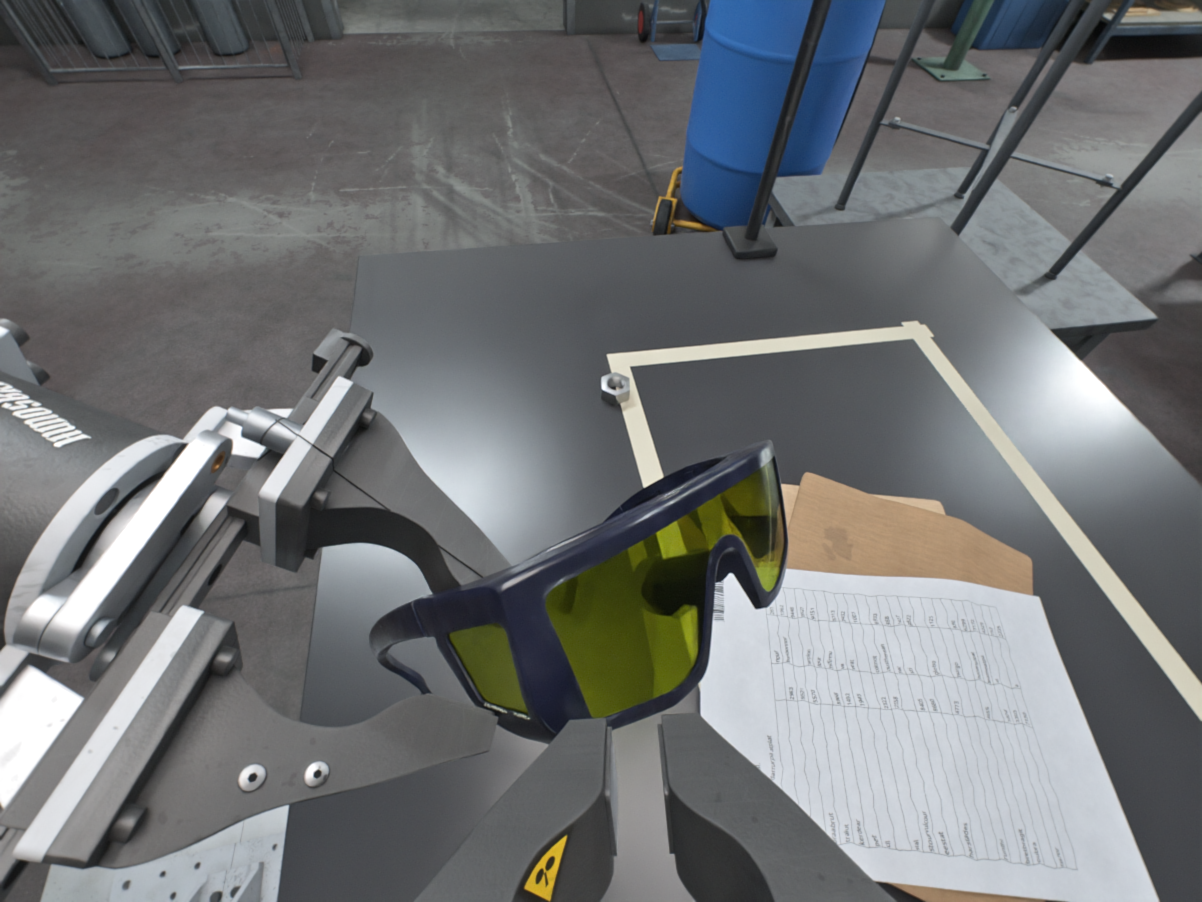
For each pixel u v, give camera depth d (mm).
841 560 460
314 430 139
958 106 2977
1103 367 1793
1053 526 498
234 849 589
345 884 332
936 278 714
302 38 3035
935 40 3582
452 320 633
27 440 106
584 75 3049
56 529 102
